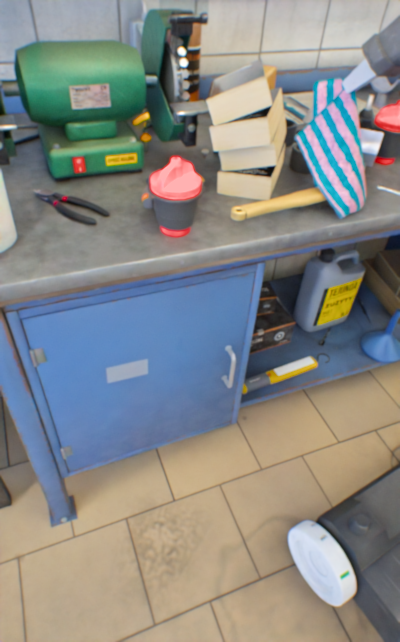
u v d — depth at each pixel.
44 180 0.912
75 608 1.155
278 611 1.177
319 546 1.104
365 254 2.096
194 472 1.435
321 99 0.817
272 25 1.269
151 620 1.146
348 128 0.806
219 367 1.105
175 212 0.750
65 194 0.879
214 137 0.834
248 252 0.818
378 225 0.902
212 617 1.159
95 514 1.325
